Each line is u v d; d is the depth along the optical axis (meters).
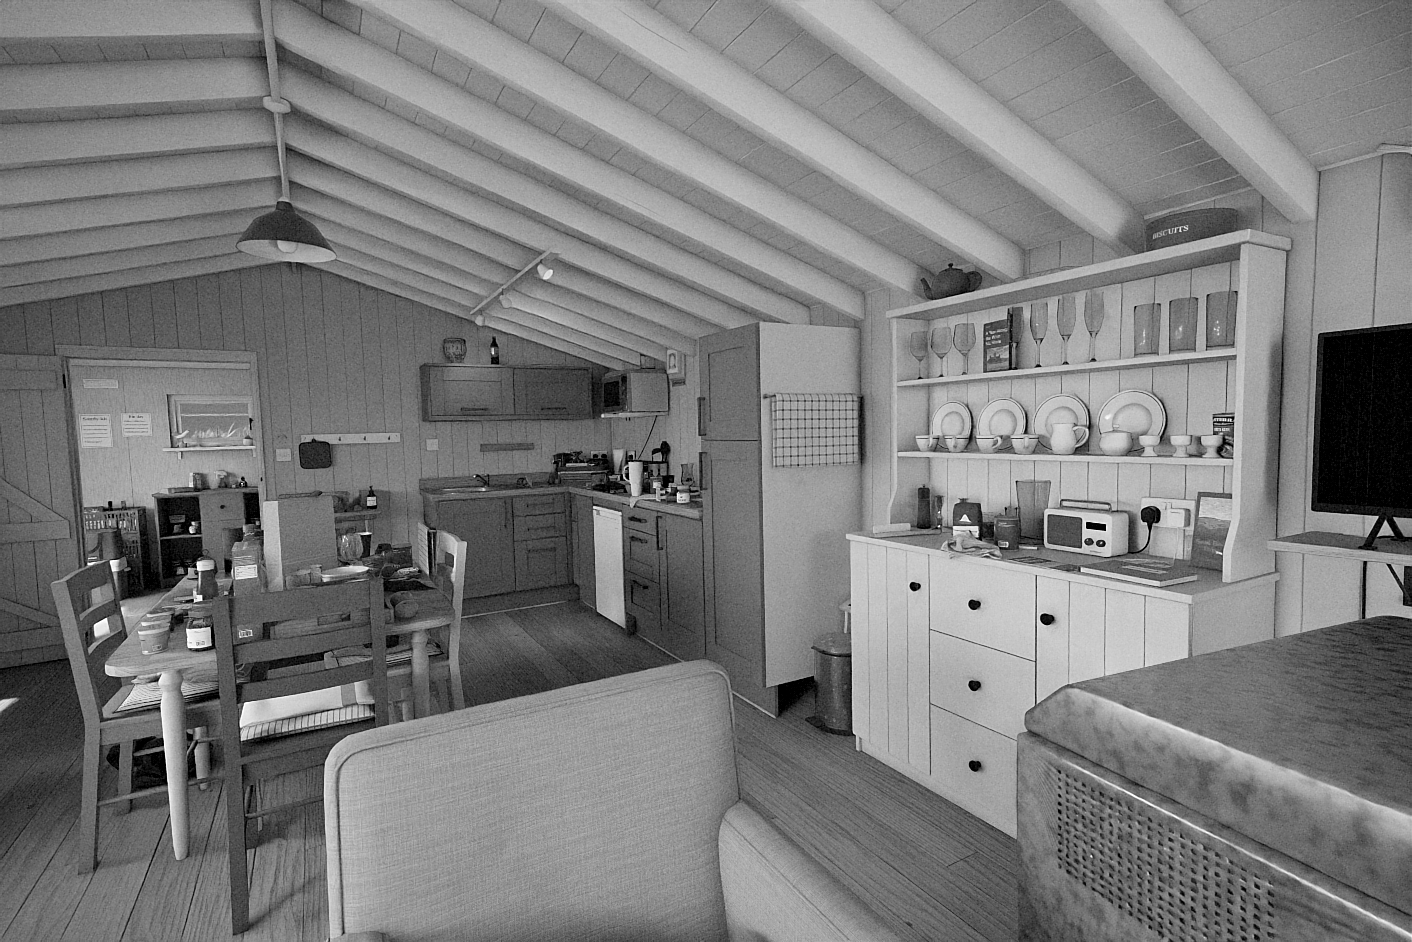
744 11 1.642
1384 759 0.665
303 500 2.560
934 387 2.794
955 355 2.696
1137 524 2.139
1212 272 1.932
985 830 2.184
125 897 1.992
